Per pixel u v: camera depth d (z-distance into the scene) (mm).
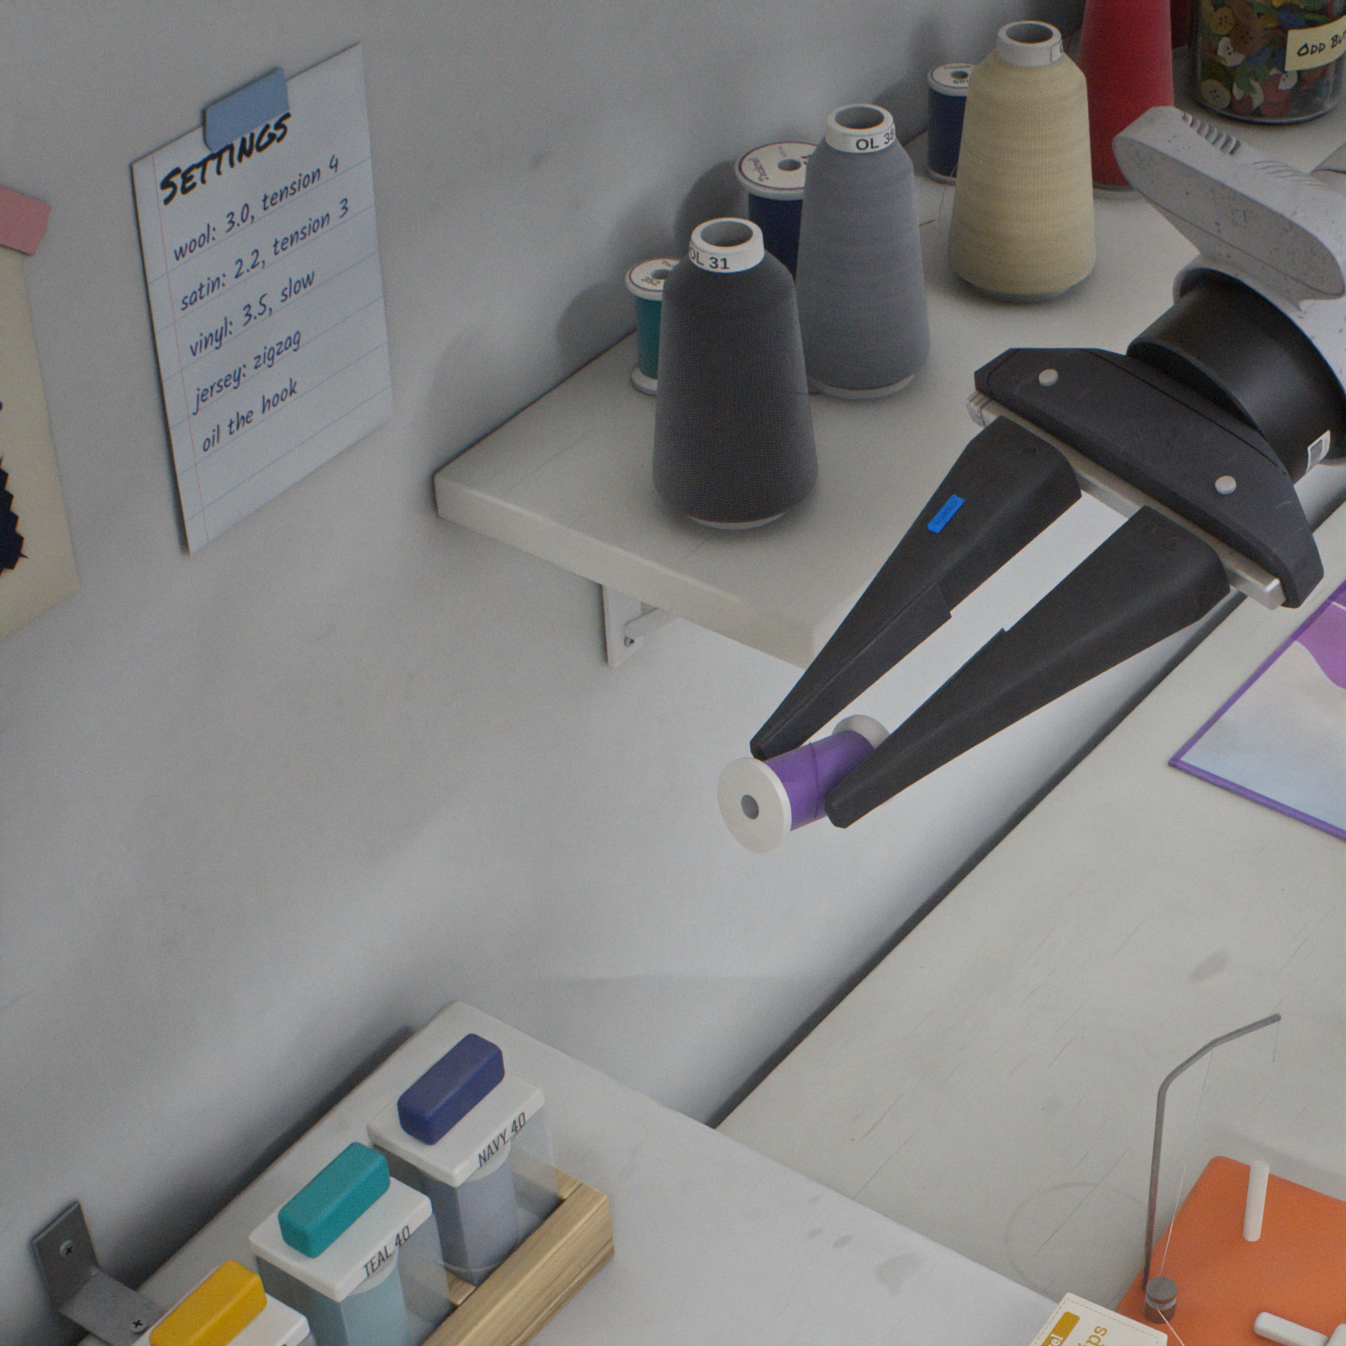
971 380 1127
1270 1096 1500
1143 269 1188
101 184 866
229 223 923
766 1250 1124
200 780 1040
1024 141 1110
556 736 1232
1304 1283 1371
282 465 999
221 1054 1121
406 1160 1035
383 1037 1215
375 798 1139
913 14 1218
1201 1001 1544
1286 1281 1371
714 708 1334
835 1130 1474
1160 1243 1385
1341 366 827
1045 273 1150
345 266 982
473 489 1070
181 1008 1087
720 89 1125
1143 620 818
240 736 1049
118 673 976
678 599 1045
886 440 1097
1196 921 1585
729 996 1467
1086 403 846
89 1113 1064
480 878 1228
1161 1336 1045
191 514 969
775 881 1457
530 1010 1308
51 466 902
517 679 1188
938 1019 1528
